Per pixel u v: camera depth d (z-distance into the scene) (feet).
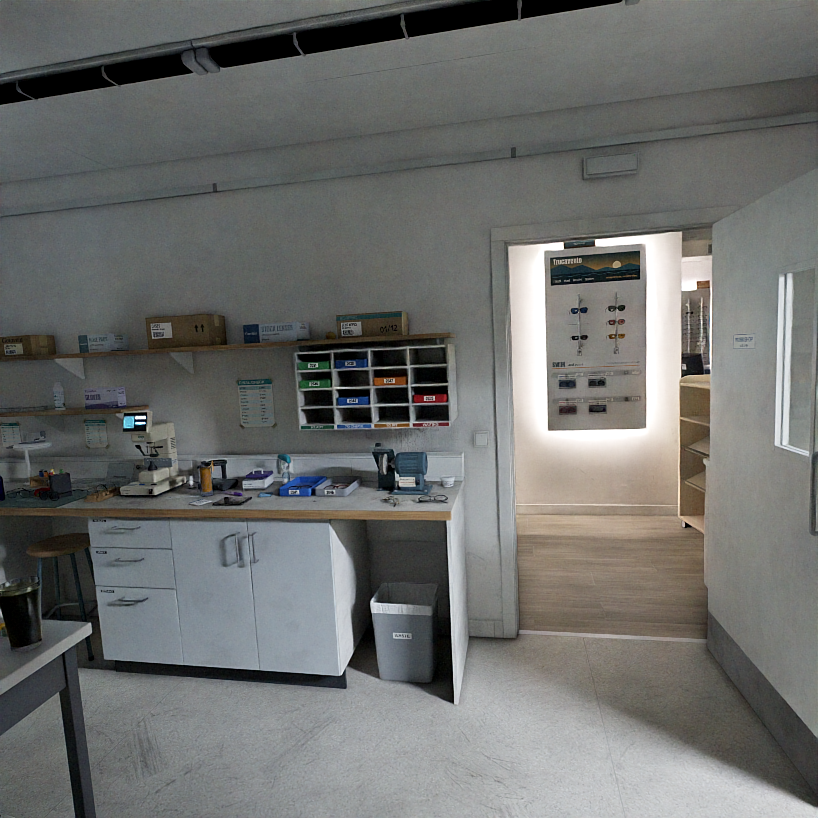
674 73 7.577
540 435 16.458
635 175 8.442
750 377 7.251
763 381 6.914
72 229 10.411
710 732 7.125
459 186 8.961
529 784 6.425
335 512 7.768
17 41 6.094
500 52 6.817
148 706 8.251
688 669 8.504
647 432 15.862
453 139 8.892
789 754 6.586
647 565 12.514
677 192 8.359
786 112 7.962
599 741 7.062
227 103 7.805
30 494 9.736
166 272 10.145
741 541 7.673
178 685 8.752
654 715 7.500
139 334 10.404
